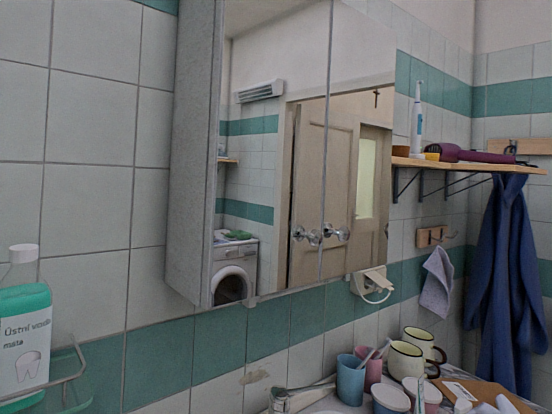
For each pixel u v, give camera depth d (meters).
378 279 0.932
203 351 0.673
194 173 0.542
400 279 1.149
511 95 1.400
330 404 0.846
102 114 0.546
